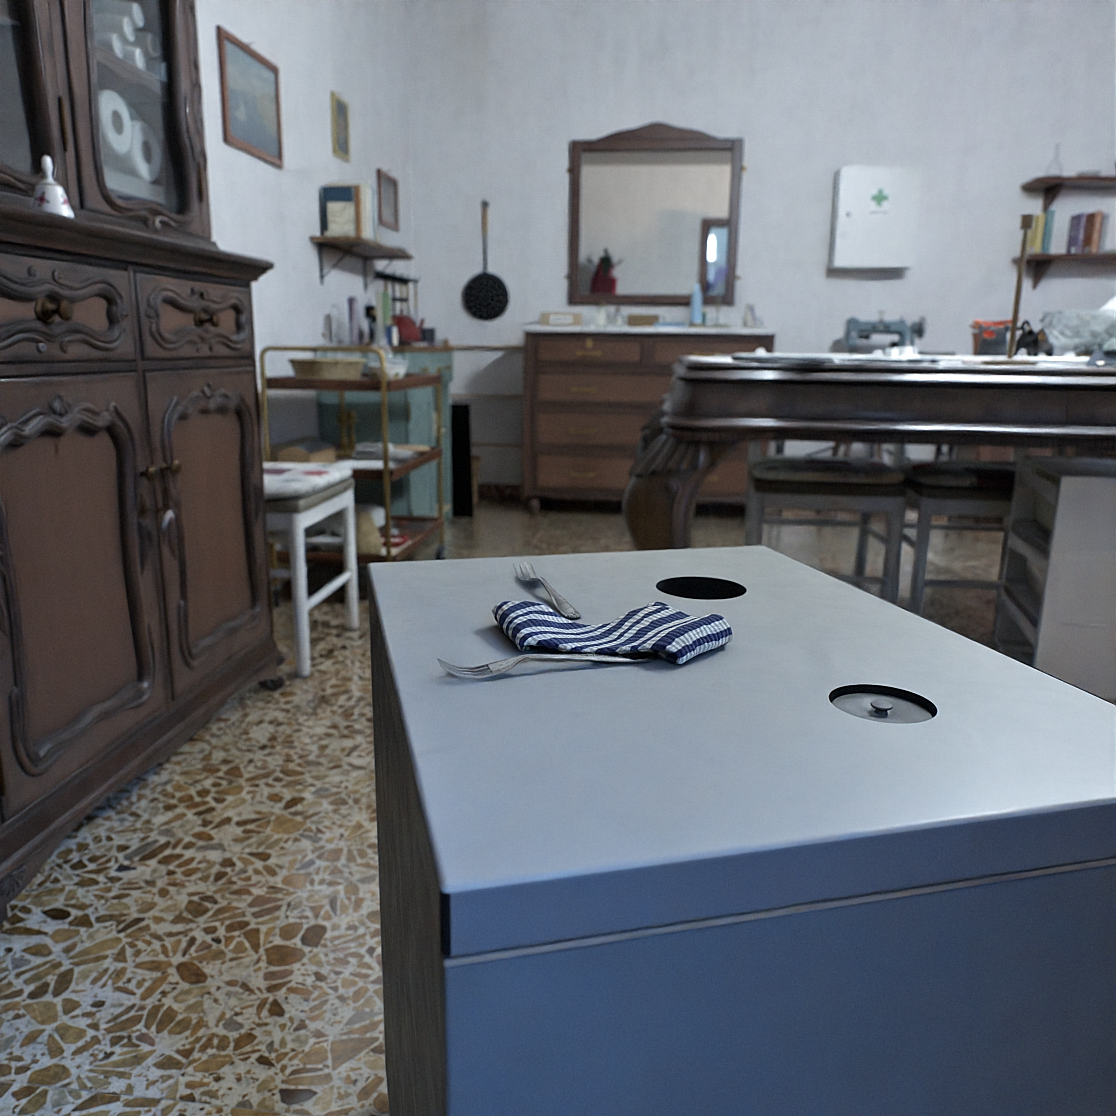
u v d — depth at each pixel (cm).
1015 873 42.7
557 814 41.2
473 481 466.6
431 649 63.2
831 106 442.7
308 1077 104.9
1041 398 177.2
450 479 435.5
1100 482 195.4
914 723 51.7
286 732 197.6
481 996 37.0
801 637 66.9
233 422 192.2
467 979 36.7
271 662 210.5
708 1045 40.6
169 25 178.7
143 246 149.3
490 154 466.1
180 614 171.0
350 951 126.7
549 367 437.0
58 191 131.7
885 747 48.6
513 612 65.9
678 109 450.9
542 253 474.2
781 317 467.6
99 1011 114.7
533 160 464.3
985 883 42.3
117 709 151.4
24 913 134.1
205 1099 101.6
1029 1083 46.3
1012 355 190.0
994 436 178.5
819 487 259.5
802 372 184.1
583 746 48.2
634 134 452.9
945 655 63.3
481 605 74.1
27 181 138.8
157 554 163.6
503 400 494.1
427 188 473.5
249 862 148.0
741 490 439.6
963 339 459.8
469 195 471.9
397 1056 74.6
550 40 450.6
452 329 488.6
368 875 144.8
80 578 143.0
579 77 452.9
